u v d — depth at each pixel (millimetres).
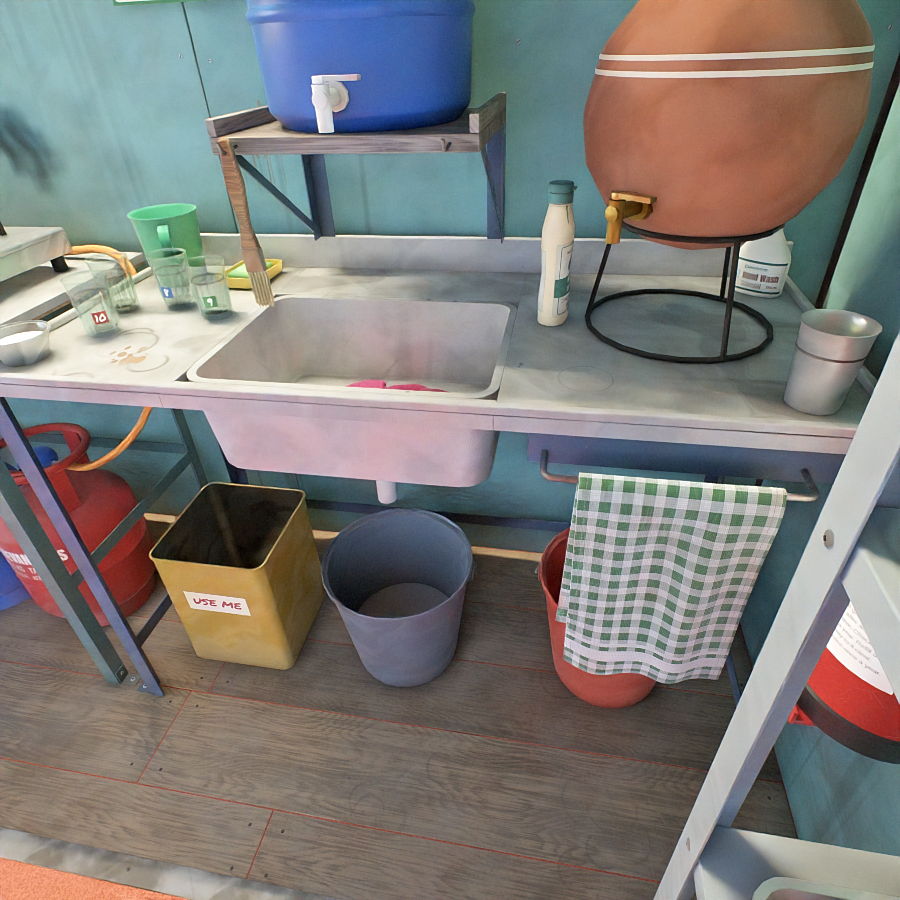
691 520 626
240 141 720
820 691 579
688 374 720
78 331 902
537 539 1471
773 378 704
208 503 1288
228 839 981
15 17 997
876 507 277
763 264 888
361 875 932
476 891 909
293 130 755
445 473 776
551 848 953
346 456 788
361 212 1081
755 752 409
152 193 1132
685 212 647
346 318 995
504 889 909
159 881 934
